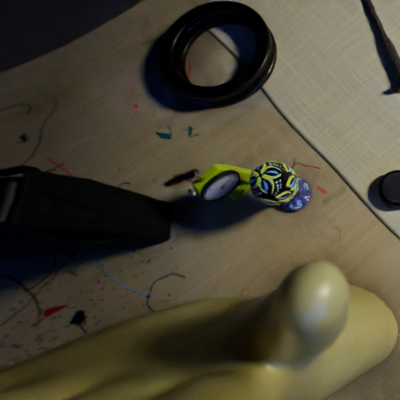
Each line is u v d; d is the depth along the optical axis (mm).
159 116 468
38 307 413
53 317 408
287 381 160
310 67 470
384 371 363
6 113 484
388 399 357
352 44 474
